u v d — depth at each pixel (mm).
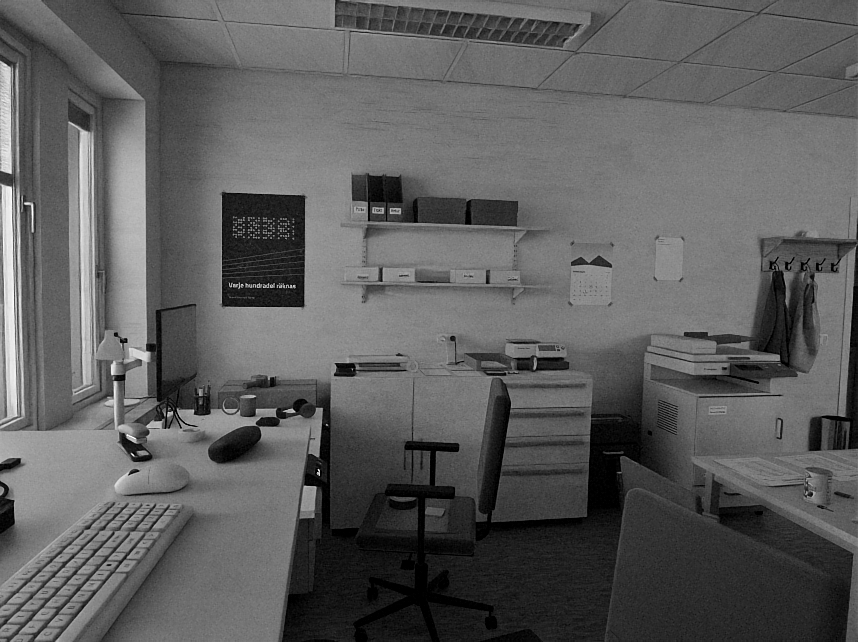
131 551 687
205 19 2824
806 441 4298
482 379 3223
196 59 3325
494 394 2185
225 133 3484
